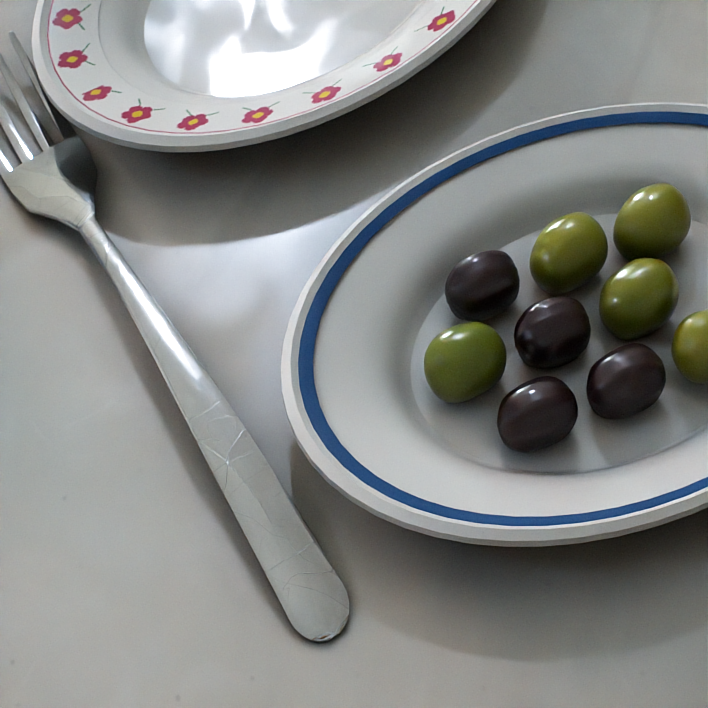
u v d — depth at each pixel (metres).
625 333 0.469
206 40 0.541
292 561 0.442
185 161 0.521
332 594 0.439
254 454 0.456
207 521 0.455
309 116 0.507
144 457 0.466
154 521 0.455
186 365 0.470
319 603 0.438
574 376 0.470
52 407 0.475
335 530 0.452
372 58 0.523
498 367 0.460
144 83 0.523
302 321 0.467
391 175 0.516
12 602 0.443
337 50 0.537
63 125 0.528
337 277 0.476
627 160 0.500
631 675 0.428
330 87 0.516
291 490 0.459
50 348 0.486
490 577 0.444
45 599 0.443
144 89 0.520
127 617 0.440
